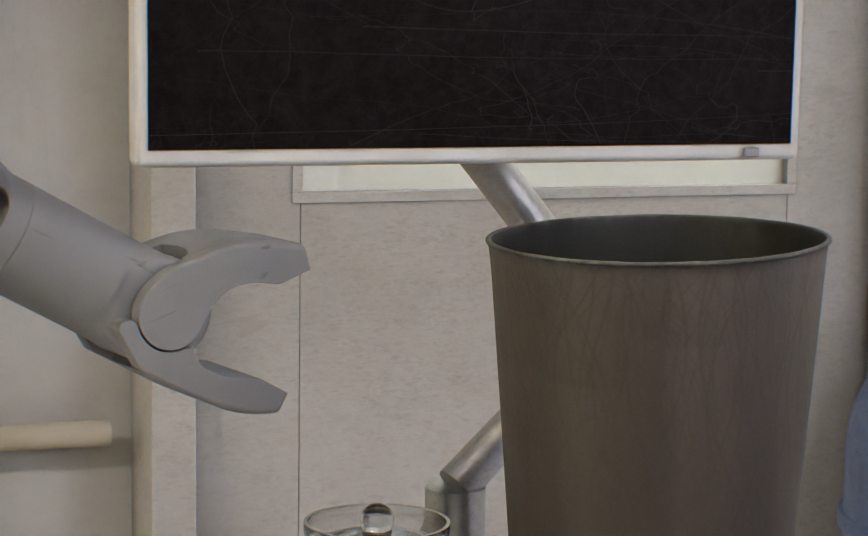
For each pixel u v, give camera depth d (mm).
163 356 1245
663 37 1501
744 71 1525
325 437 3041
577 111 1489
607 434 1259
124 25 2908
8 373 2925
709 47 1514
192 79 1400
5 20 2857
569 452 1273
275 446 3019
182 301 1247
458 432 3105
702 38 1511
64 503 2976
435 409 3088
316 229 2993
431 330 3069
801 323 1305
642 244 1470
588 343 1246
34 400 2942
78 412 2963
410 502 3096
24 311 2920
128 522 3009
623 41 1492
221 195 2943
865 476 2987
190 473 2871
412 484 3093
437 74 1453
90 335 1249
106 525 2999
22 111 2881
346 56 1431
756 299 1261
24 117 2883
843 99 3226
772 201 3212
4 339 2917
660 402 1251
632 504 1269
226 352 2977
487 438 1555
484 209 3068
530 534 1317
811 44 3196
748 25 1521
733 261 1241
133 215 2922
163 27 1389
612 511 1273
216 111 1408
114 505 2999
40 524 2969
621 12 1489
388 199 3017
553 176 3110
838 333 3280
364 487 3071
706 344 1248
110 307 1236
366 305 3032
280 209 2972
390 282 3039
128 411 2986
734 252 1465
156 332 1241
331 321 3019
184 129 1403
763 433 1290
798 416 1325
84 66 2898
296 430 3026
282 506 3035
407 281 3047
